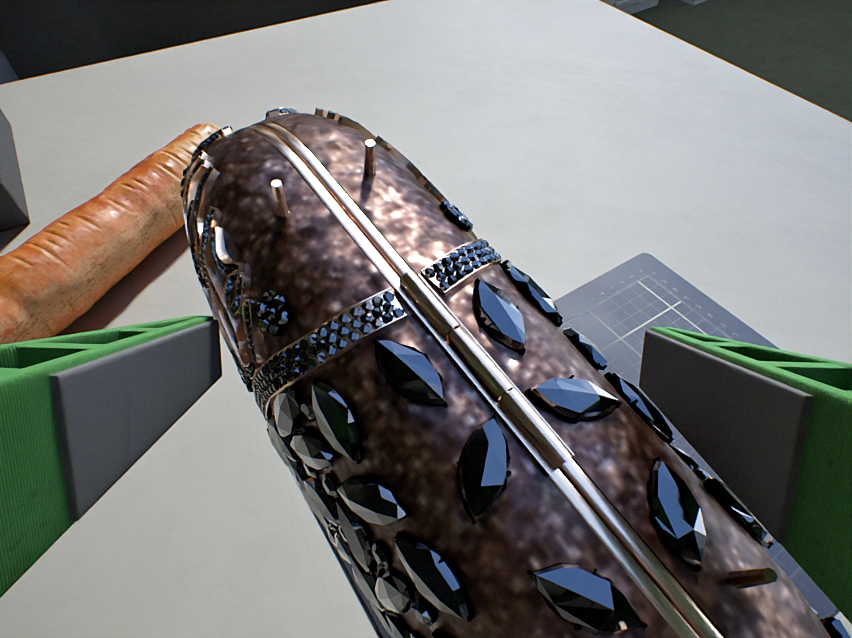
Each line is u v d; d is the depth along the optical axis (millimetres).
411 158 494
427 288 82
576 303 374
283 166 96
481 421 75
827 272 396
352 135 104
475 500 68
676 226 430
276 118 110
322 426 80
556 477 72
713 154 495
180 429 315
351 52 637
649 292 380
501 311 82
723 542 71
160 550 271
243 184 94
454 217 98
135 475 297
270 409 102
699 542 68
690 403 79
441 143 510
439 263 86
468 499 69
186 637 246
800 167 481
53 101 566
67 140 517
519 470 72
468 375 77
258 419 319
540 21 692
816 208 444
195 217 99
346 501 79
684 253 410
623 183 468
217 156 101
